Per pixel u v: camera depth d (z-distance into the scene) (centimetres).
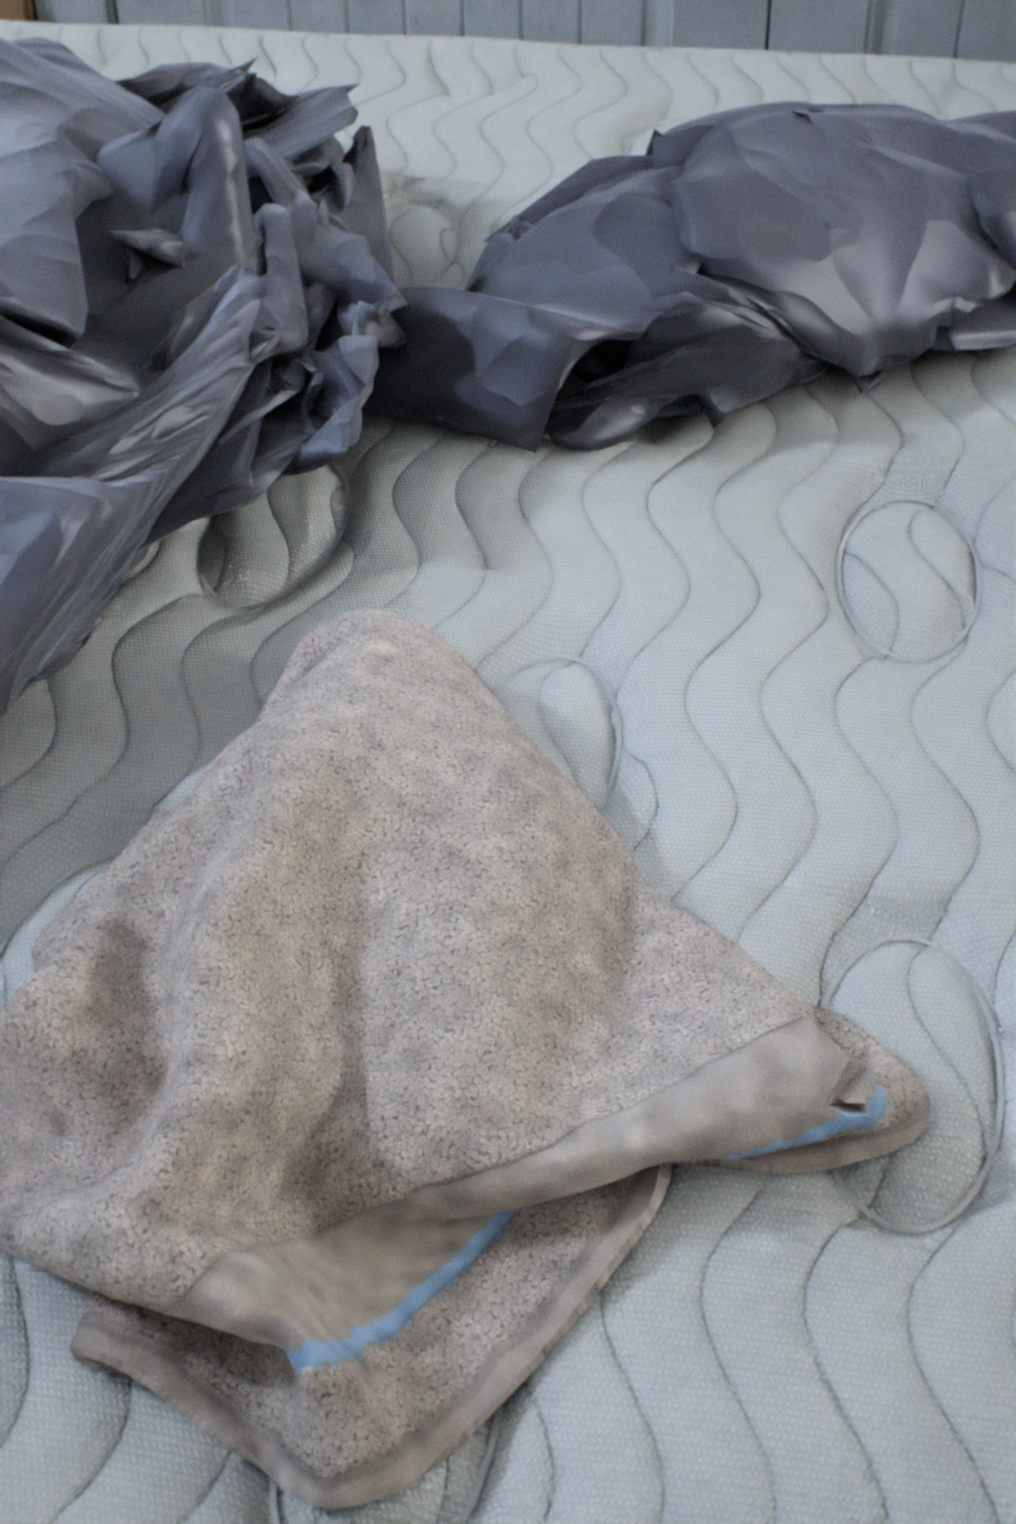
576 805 59.0
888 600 71.4
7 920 60.1
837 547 75.3
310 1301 45.9
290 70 112.0
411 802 55.6
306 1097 49.1
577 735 66.0
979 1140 53.0
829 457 78.7
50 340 70.9
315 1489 43.9
